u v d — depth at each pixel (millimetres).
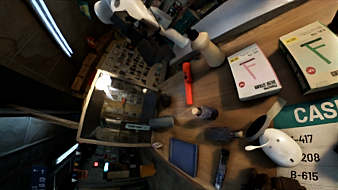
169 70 2859
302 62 62
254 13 224
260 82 125
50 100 496
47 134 592
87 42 1165
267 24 138
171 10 1692
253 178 85
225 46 260
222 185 133
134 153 3640
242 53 170
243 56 166
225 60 250
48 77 581
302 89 70
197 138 255
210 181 160
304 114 64
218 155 179
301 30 58
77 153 1149
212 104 252
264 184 59
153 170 1761
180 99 400
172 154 319
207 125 243
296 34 67
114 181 1531
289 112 87
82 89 1351
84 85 1405
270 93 119
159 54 111
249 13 245
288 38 81
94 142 282
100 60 1827
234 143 160
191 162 233
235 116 182
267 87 112
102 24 1525
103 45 1697
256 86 131
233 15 323
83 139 253
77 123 458
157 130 500
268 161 89
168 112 455
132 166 2311
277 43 119
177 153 299
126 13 86
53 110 516
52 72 638
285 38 86
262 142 96
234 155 148
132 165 2374
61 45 581
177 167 257
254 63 141
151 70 2861
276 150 71
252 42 177
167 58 195
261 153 106
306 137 52
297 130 67
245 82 153
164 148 384
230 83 219
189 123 307
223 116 210
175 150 314
